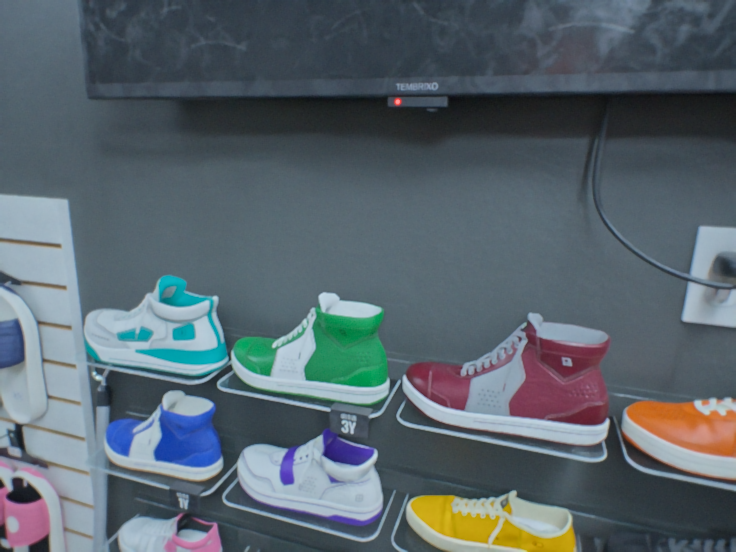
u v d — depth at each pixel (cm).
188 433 74.9
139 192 80.3
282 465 70.6
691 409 54.3
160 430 76.7
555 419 55.8
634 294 60.6
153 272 83.0
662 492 64.7
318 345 64.1
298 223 72.6
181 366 70.8
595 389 54.6
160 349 71.4
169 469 77.0
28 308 88.5
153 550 82.5
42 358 95.0
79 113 80.5
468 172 63.5
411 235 67.7
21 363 90.5
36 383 92.0
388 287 70.4
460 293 67.3
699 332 59.3
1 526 103.7
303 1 56.9
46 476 100.3
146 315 72.1
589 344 53.2
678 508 64.5
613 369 63.3
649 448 53.4
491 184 63.0
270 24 58.7
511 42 51.2
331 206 70.4
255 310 78.3
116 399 92.2
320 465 68.2
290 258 74.3
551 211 61.4
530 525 64.5
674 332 60.1
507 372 56.8
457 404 58.8
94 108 79.4
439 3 52.5
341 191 69.5
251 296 77.9
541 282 63.7
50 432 97.4
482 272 65.8
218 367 71.9
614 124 57.3
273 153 71.4
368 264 70.6
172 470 76.8
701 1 45.6
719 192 55.5
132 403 91.1
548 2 49.4
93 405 94.4
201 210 77.3
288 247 74.0
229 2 59.7
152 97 66.1
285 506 70.4
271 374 66.3
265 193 73.2
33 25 79.6
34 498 98.0
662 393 61.8
